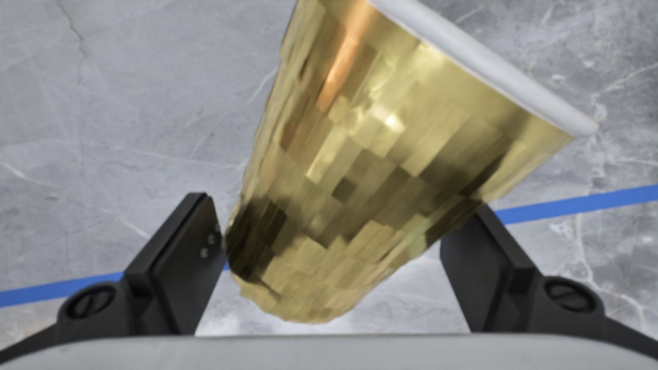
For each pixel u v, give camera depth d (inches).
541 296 2.62
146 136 9.23
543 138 2.21
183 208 3.76
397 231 2.86
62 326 2.46
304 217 2.99
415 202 2.58
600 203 9.44
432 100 2.03
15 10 8.98
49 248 9.41
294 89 2.64
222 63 9.11
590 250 9.54
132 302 2.93
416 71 1.97
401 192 2.52
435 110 2.06
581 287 2.71
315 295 3.69
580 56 9.18
